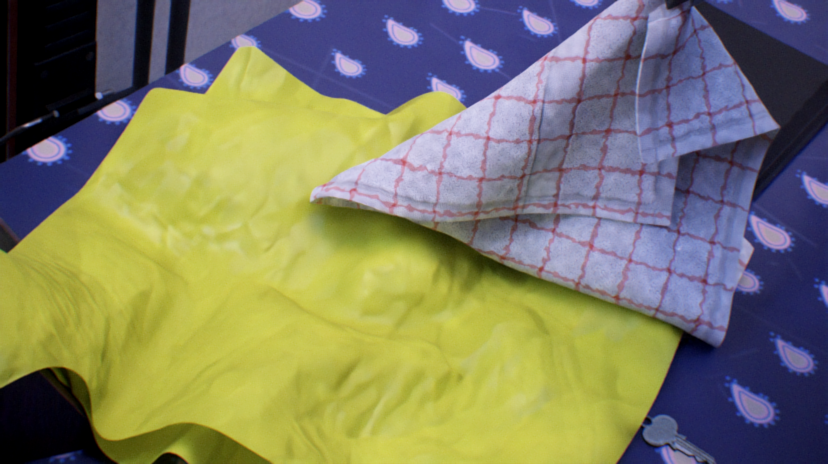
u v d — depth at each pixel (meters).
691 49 0.841
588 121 0.869
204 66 1.029
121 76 1.640
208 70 1.027
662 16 0.835
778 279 0.963
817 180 1.038
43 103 1.289
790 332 0.931
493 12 1.122
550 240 0.904
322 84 1.034
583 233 0.898
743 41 1.131
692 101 0.852
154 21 1.635
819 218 1.010
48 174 0.934
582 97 0.858
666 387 0.884
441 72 1.062
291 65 1.044
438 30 1.096
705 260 0.902
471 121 0.872
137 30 1.510
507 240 0.907
